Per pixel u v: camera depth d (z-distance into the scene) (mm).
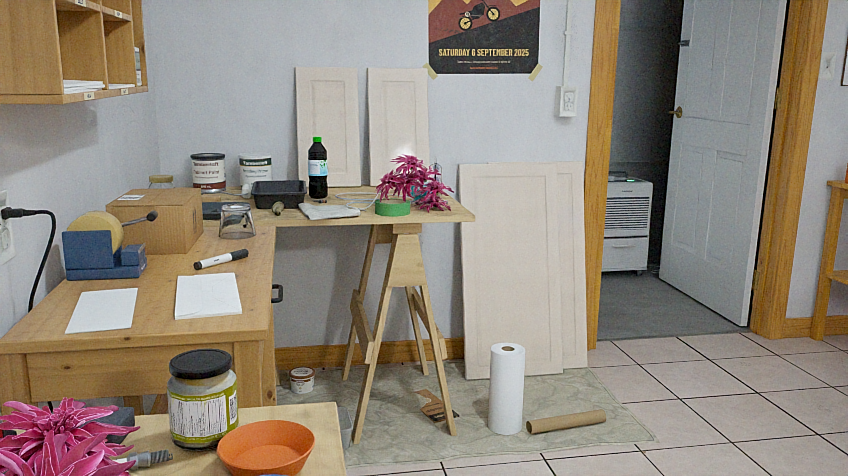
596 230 2908
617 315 3485
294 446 766
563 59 2737
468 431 2336
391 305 2834
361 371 2792
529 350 2762
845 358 2988
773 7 3024
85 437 589
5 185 1167
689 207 3749
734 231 3352
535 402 2548
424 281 2156
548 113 2774
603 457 2190
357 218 2049
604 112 2798
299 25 2530
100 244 1332
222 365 758
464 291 2715
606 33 2727
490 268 2735
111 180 1855
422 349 2737
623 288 3927
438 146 2723
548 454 2204
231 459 737
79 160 1580
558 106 2734
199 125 2543
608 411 2487
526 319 2760
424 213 2132
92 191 1675
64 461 537
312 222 2027
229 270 1423
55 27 1009
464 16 2629
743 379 2768
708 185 3557
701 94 3608
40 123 1340
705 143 3576
